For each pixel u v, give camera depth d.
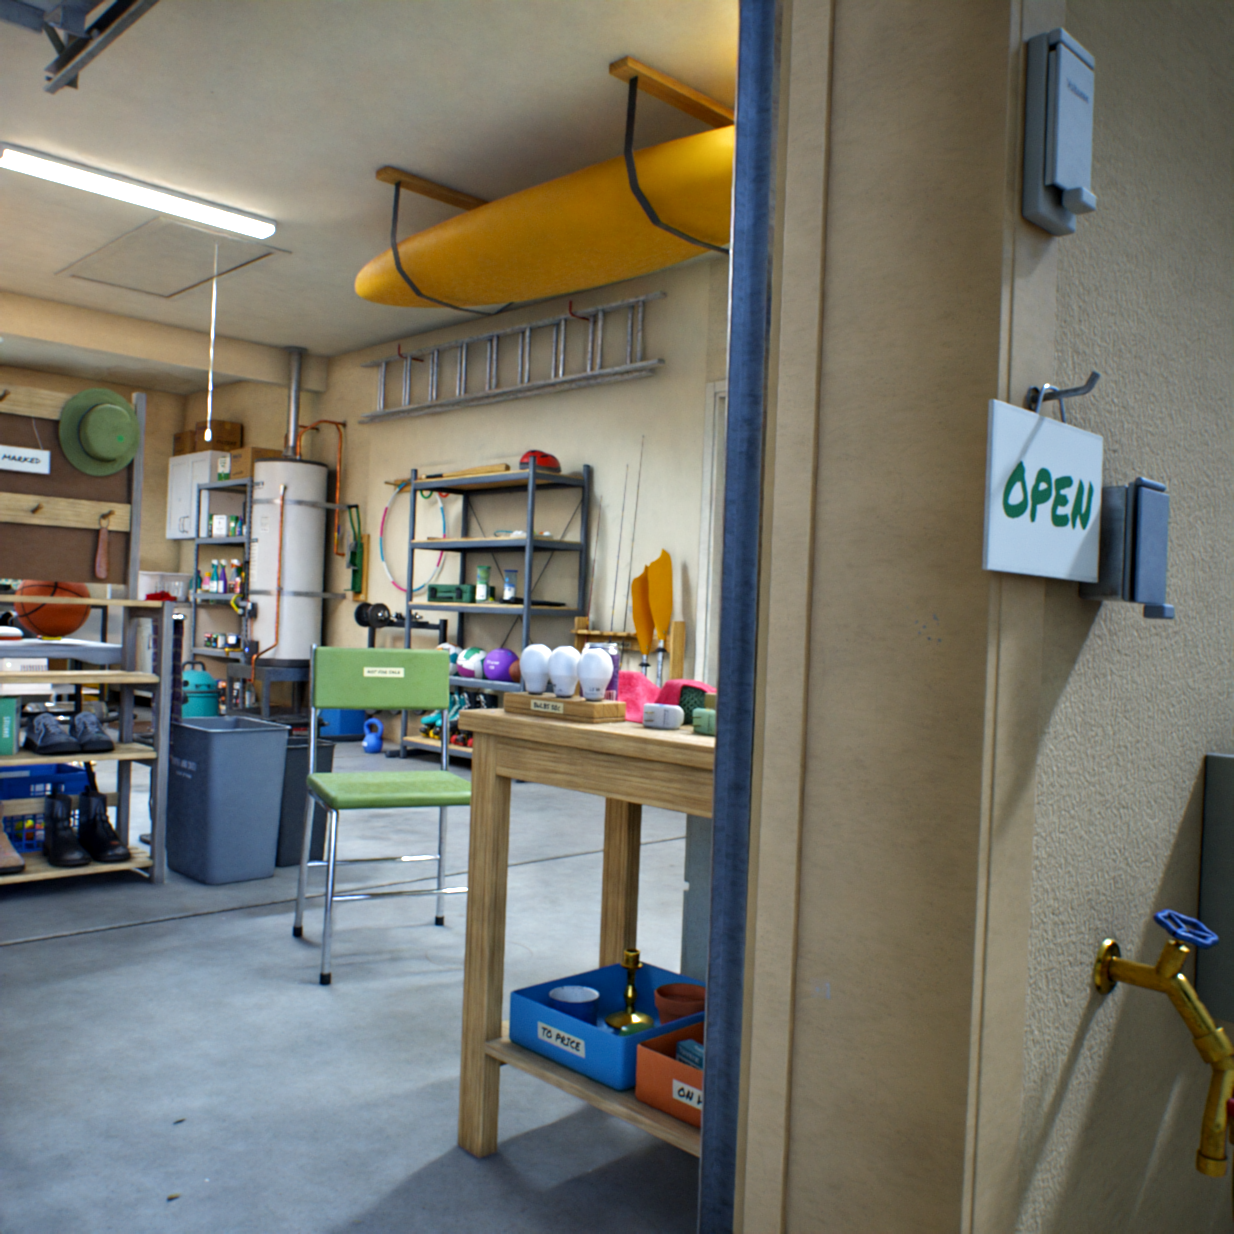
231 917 3.251
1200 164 1.319
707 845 2.103
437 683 3.204
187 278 6.472
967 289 1.000
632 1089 1.709
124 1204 1.680
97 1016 2.435
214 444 9.191
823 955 1.090
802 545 1.108
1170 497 1.279
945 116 1.020
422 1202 1.727
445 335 7.399
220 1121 1.968
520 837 4.595
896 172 1.055
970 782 0.986
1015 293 0.991
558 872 3.998
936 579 1.015
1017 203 0.990
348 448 8.215
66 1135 1.888
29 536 3.597
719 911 1.267
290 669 7.902
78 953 2.859
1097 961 1.172
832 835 1.087
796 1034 1.110
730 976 1.260
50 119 4.358
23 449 3.558
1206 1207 1.453
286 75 3.929
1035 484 0.983
